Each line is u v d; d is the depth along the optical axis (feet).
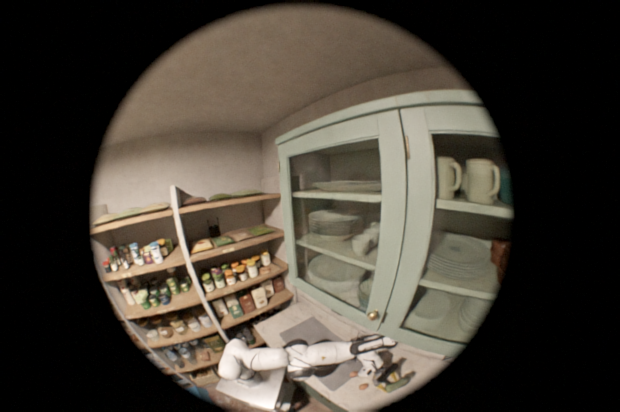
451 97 0.424
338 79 1.733
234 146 3.814
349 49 1.023
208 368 2.771
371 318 1.111
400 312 0.982
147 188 2.393
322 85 1.936
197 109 2.026
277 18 0.554
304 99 2.430
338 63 1.336
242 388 1.407
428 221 0.795
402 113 0.762
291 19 0.585
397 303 1.009
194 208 2.333
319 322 3.212
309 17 0.560
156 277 2.352
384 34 0.624
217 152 3.527
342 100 2.121
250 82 1.678
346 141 1.186
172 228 2.950
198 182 3.316
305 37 0.870
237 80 1.550
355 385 1.369
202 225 3.505
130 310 1.314
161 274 2.703
